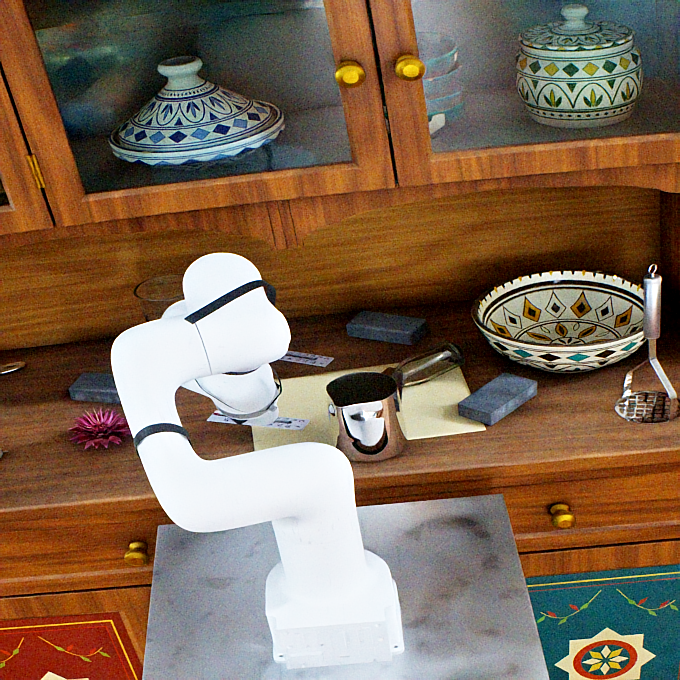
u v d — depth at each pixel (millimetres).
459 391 1689
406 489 1611
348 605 1299
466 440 1596
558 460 1538
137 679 1937
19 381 1898
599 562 1703
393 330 1803
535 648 1301
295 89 1642
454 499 1525
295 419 1692
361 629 1284
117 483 1638
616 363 1688
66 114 1679
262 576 1465
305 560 1264
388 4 1265
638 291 1698
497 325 1752
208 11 1308
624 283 1717
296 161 1508
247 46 1596
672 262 1745
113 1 1388
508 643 1313
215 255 1325
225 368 1288
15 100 1364
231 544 1522
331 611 1296
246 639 1383
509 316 1770
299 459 1193
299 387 1759
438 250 1825
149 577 1751
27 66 1332
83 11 1292
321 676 1319
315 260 1846
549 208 1762
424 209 1773
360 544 1282
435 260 1838
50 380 1886
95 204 1466
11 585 1772
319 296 1895
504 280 1860
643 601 1771
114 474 1656
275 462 1193
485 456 1562
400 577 1426
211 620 1417
